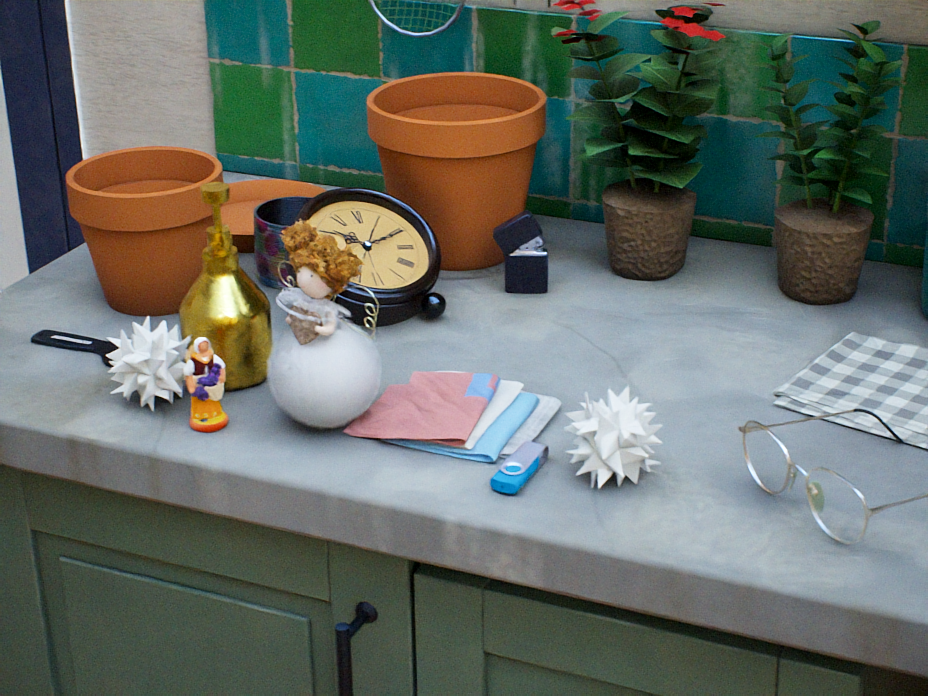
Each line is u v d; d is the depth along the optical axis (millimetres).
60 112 1809
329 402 1165
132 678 1321
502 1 1533
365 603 1181
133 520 1245
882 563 1027
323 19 1607
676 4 1466
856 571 1019
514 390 1211
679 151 1398
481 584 1140
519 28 1527
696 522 1075
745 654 1067
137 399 1247
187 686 1298
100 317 1388
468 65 1563
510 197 1449
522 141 1416
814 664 1051
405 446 1174
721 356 1303
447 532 1093
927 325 1352
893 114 1418
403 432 1171
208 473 1159
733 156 1492
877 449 1161
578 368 1286
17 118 1838
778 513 1084
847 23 1411
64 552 1300
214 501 1168
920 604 986
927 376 1255
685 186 1523
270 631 1237
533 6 1522
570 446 1171
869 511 1015
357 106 1631
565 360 1300
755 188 1496
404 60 1589
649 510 1089
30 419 1220
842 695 1049
